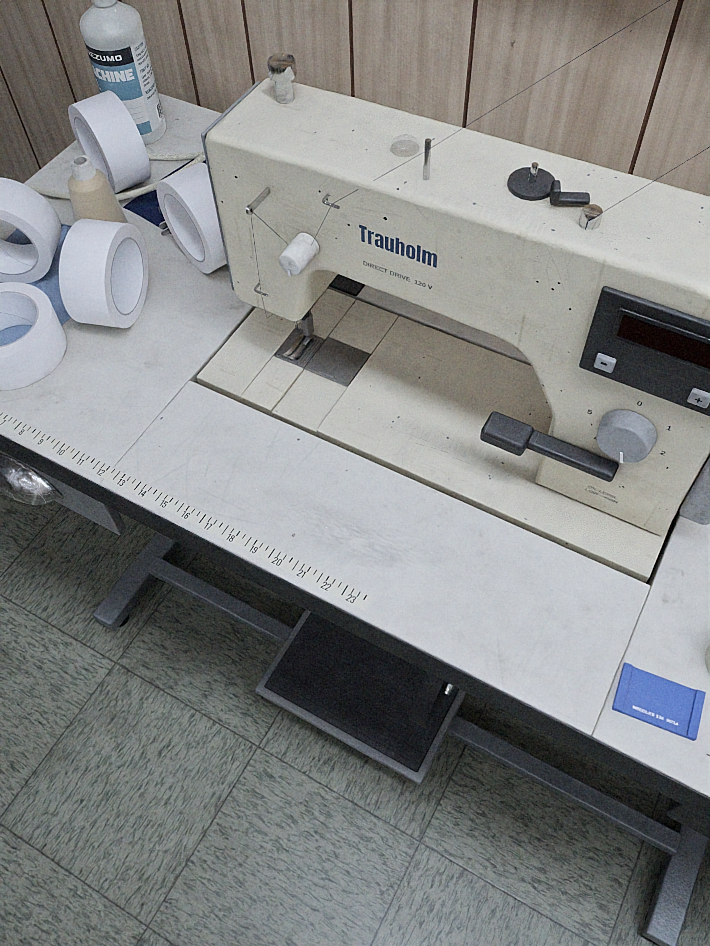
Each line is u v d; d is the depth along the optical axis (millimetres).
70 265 812
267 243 698
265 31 1021
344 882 1268
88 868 1289
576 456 684
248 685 1447
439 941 1221
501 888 1258
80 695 1445
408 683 1316
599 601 699
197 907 1254
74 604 1543
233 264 744
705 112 827
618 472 691
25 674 1469
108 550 1606
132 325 894
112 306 835
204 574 1571
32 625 1521
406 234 609
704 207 559
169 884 1273
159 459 793
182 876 1279
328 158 608
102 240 813
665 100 838
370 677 1323
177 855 1296
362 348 867
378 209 605
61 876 1283
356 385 839
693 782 615
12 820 1331
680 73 811
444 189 582
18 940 1236
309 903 1253
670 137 864
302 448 796
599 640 679
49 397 840
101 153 950
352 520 750
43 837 1316
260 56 1053
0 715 1428
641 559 720
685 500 680
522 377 839
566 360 624
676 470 653
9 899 1267
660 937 1173
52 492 879
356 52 978
